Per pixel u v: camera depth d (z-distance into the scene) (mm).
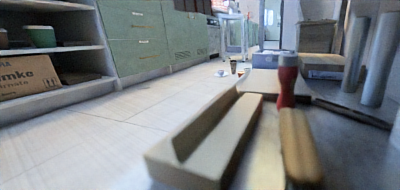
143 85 1115
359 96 496
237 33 3153
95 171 413
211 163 186
